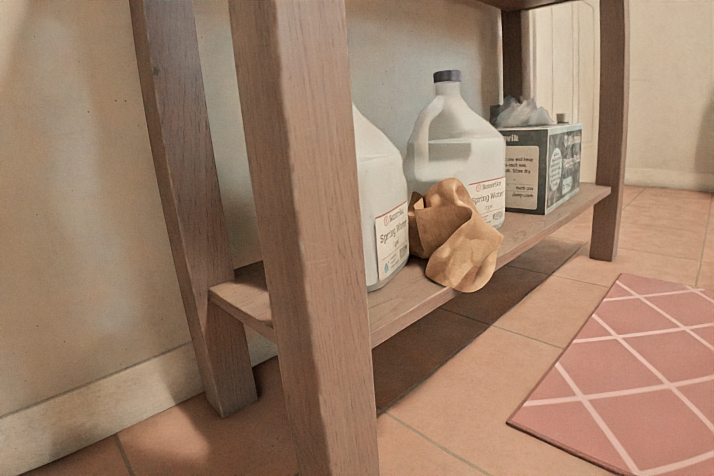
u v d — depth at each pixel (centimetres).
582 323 68.7
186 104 43.5
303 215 25.5
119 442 48.5
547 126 73.2
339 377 30.2
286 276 28.2
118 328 50.1
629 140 183.5
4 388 40.8
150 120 44.3
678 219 124.6
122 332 50.5
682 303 69.4
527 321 71.7
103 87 44.7
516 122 77.0
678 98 162.2
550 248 109.0
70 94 42.3
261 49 23.6
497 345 65.1
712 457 34.9
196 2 50.7
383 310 39.1
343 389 30.7
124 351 51.0
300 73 23.7
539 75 126.1
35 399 43.5
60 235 43.9
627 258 96.1
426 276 46.7
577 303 76.2
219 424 51.8
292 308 28.8
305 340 28.5
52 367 44.7
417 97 85.9
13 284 40.8
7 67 37.1
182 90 42.9
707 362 51.4
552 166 68.9
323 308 27.9
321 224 26.6
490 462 42.1
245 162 59.7
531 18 120.8
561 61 141.1
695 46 150.2
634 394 48.3
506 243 56.2
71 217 44.5
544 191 68.2
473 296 84.0
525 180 70.1
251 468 44.1
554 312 73.8
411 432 48.0
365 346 31.8
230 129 57.3
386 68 77.9
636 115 178.2
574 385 52.1
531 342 64.8
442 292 42.6
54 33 39.9
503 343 65.5
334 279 28.3
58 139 42.3
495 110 86.1
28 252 41.6
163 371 54.0
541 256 103.6
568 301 77.5
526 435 45.3
